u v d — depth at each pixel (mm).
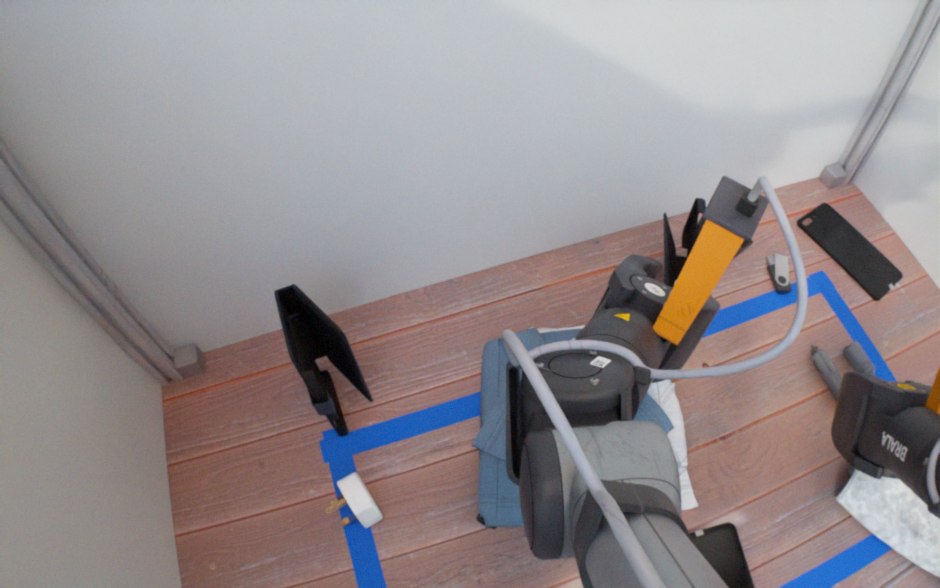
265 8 362
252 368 646
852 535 505
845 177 756
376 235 597
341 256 605
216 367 648
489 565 520
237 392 630
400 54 431
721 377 615
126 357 562
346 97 448
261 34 378
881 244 711
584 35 467
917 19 539
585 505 216
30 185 388
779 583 488
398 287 683
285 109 438
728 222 350
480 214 623
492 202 613
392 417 608
